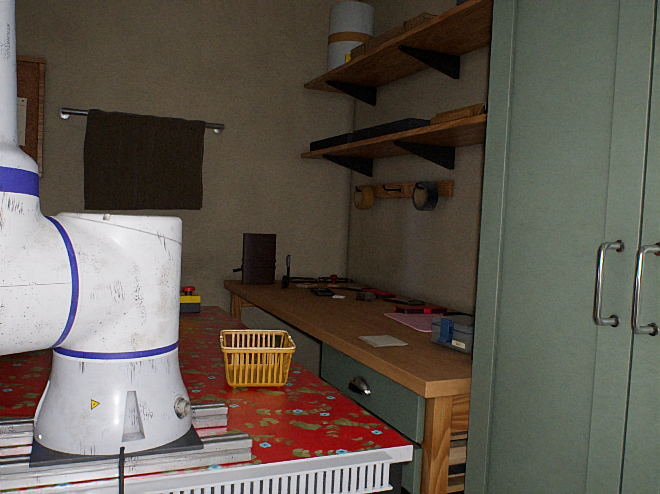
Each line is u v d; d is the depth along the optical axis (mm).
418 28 1892
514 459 1064
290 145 2848
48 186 2438
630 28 850
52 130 2430
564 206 970
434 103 2307
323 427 929
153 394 739
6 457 691
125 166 2460
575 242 947
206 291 2732
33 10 2372
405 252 2483
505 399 1090
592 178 919
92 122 2400
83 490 690
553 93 997
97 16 2469
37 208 653
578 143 946
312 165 2900
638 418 824
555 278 985
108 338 712
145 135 2483
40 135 2398
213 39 2668
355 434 906
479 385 1148
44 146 2422
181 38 2612
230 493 737
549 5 1009
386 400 1339
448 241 2202
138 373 729
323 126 2910
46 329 645
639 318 787
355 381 1442
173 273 767
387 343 1490
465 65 2128
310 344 2960
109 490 693
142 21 2542
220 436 791
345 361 1542
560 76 984
